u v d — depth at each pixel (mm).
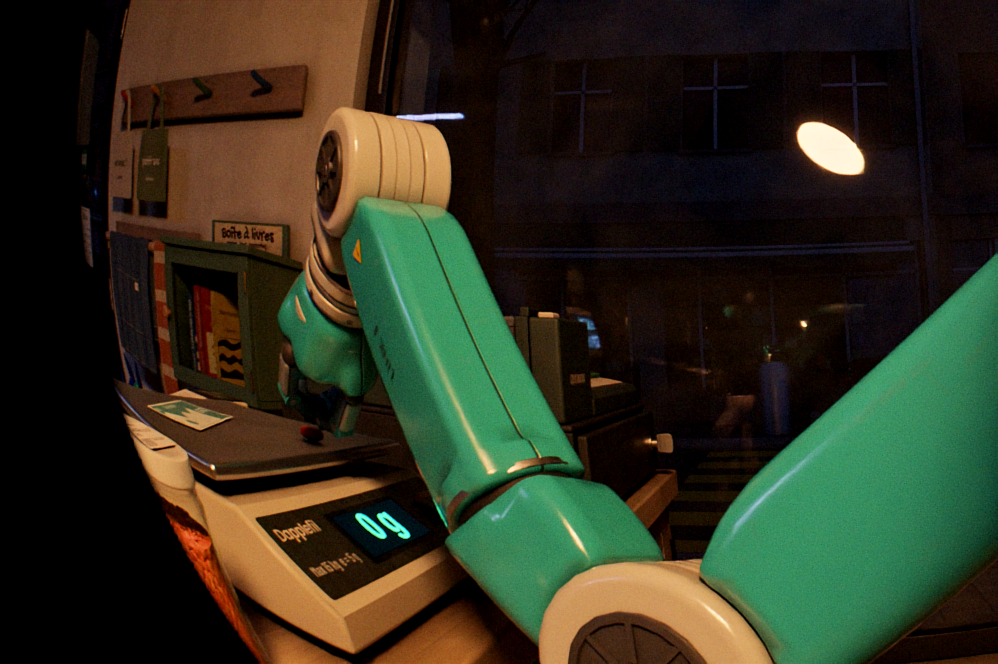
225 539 207
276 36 1385
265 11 1391
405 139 355
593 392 859
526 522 247
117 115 1184
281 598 211
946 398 249
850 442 246
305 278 350
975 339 255
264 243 1239
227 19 1360
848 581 227
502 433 276
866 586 225
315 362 345
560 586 236
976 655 1387
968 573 228
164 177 1146
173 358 926
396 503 410
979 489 235
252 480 288
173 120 1260
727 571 232
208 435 275
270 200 1300
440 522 437
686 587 226
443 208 371
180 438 223
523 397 301
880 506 236
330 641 215
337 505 335
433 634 318
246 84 1304
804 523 236
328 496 336
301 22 1407
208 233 1233
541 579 237
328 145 330
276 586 213
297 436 397
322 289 345
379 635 257
